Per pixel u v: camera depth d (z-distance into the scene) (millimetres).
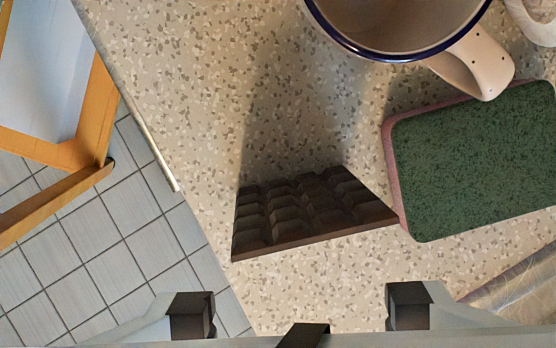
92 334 1271
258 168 336
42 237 1231
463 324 121
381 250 349
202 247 1263
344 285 351
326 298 351
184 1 319
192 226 1252
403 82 335
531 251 356
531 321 361
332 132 336
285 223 235
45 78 943
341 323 354
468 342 91
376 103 335
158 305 139
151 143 406
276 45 326
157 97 325
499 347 89
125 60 321
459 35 219
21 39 931
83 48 962
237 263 343
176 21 320
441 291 137
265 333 351
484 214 317
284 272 346
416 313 131
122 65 321
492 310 357
